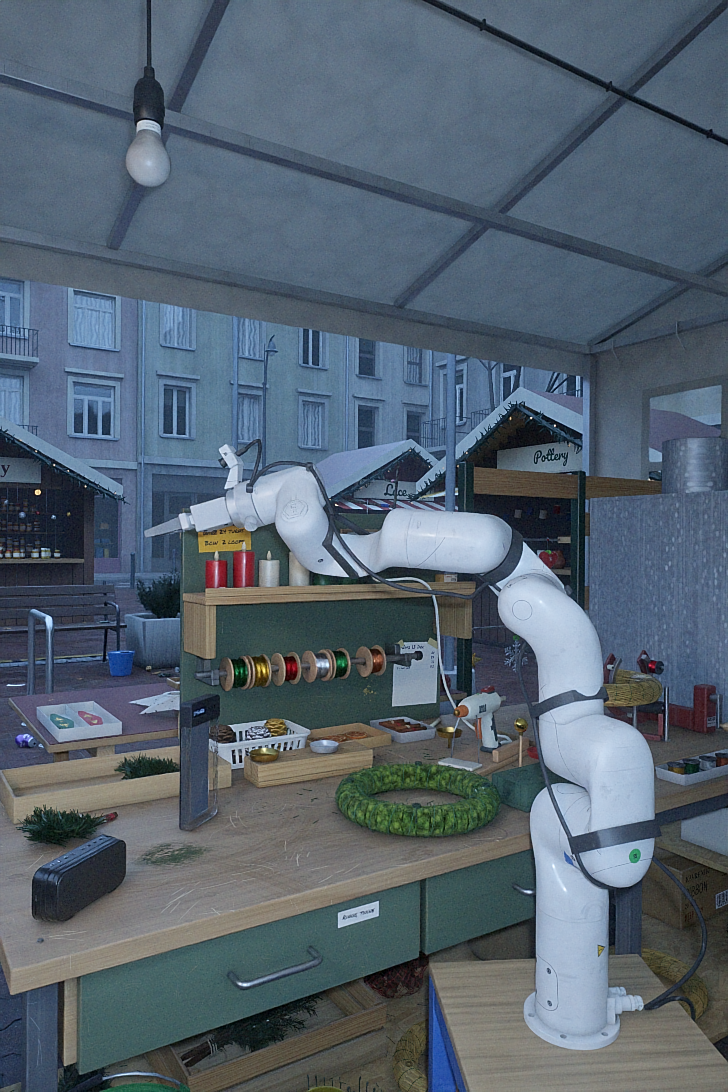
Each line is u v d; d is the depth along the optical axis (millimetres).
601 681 1019
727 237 3206
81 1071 932
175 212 2591
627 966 1182
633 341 3715
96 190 2442
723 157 2696
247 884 1102
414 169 2531
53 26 1874
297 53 2048
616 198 2837
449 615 2085
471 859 1241
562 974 1006
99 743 1902
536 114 2385
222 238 2751
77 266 2702
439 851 1225
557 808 987
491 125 2395
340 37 2015
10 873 1132
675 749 1787
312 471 1163
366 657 1926
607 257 2619
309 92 2173
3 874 1128
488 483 2680
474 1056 973
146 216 2591
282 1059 1531
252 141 1915
